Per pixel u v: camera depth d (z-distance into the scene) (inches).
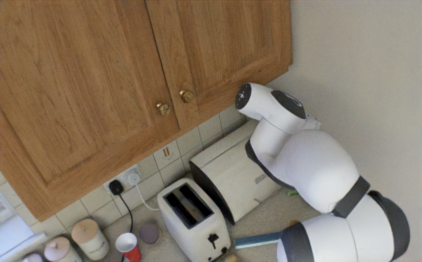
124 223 56.89
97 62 30.49
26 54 26.11
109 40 30.36
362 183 21.12
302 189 22.48
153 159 56.70
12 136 28.24
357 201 20.71
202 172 53.01
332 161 21.40
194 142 60.66
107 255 52.58
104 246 51.86
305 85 48.25
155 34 32.78
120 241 49.94
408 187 41.18
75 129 32.06
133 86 34.29
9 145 28.39
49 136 30.64
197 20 34.98
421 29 29.88
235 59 40.59
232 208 52.51
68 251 47.84
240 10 37.71
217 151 55.77
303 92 49.35
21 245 47.47
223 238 48.03
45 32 26.32
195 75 38.40
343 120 45.49
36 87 27.89
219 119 61.88
